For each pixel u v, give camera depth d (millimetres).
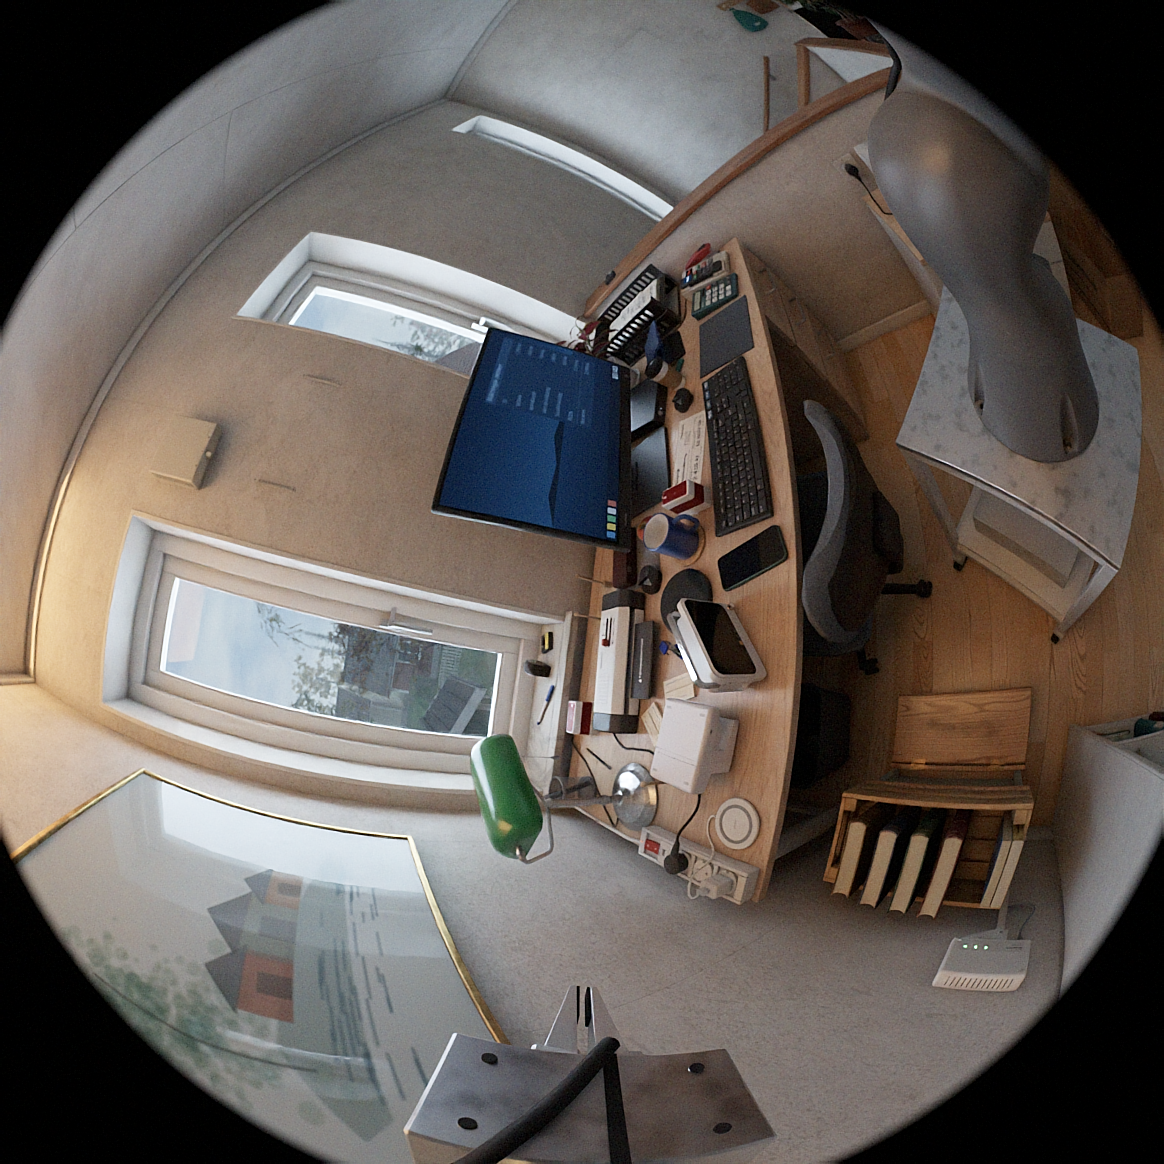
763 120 1186
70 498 371
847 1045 117
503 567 1062
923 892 336
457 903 460
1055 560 380
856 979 228
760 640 633
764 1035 181
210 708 708
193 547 728
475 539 1032
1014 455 278
